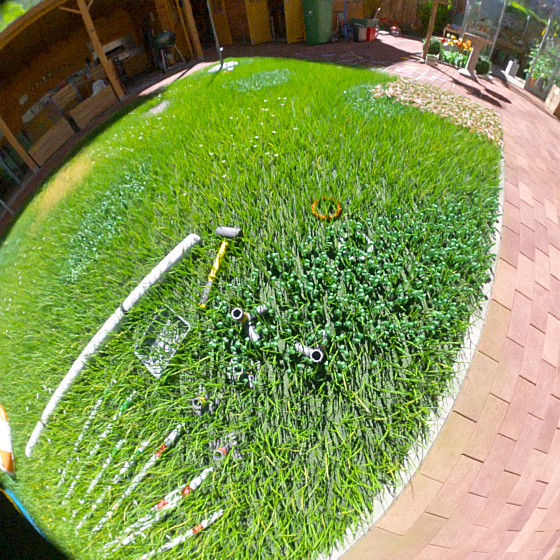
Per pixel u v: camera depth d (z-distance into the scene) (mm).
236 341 568
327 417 483
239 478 374
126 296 670
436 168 910
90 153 1293
